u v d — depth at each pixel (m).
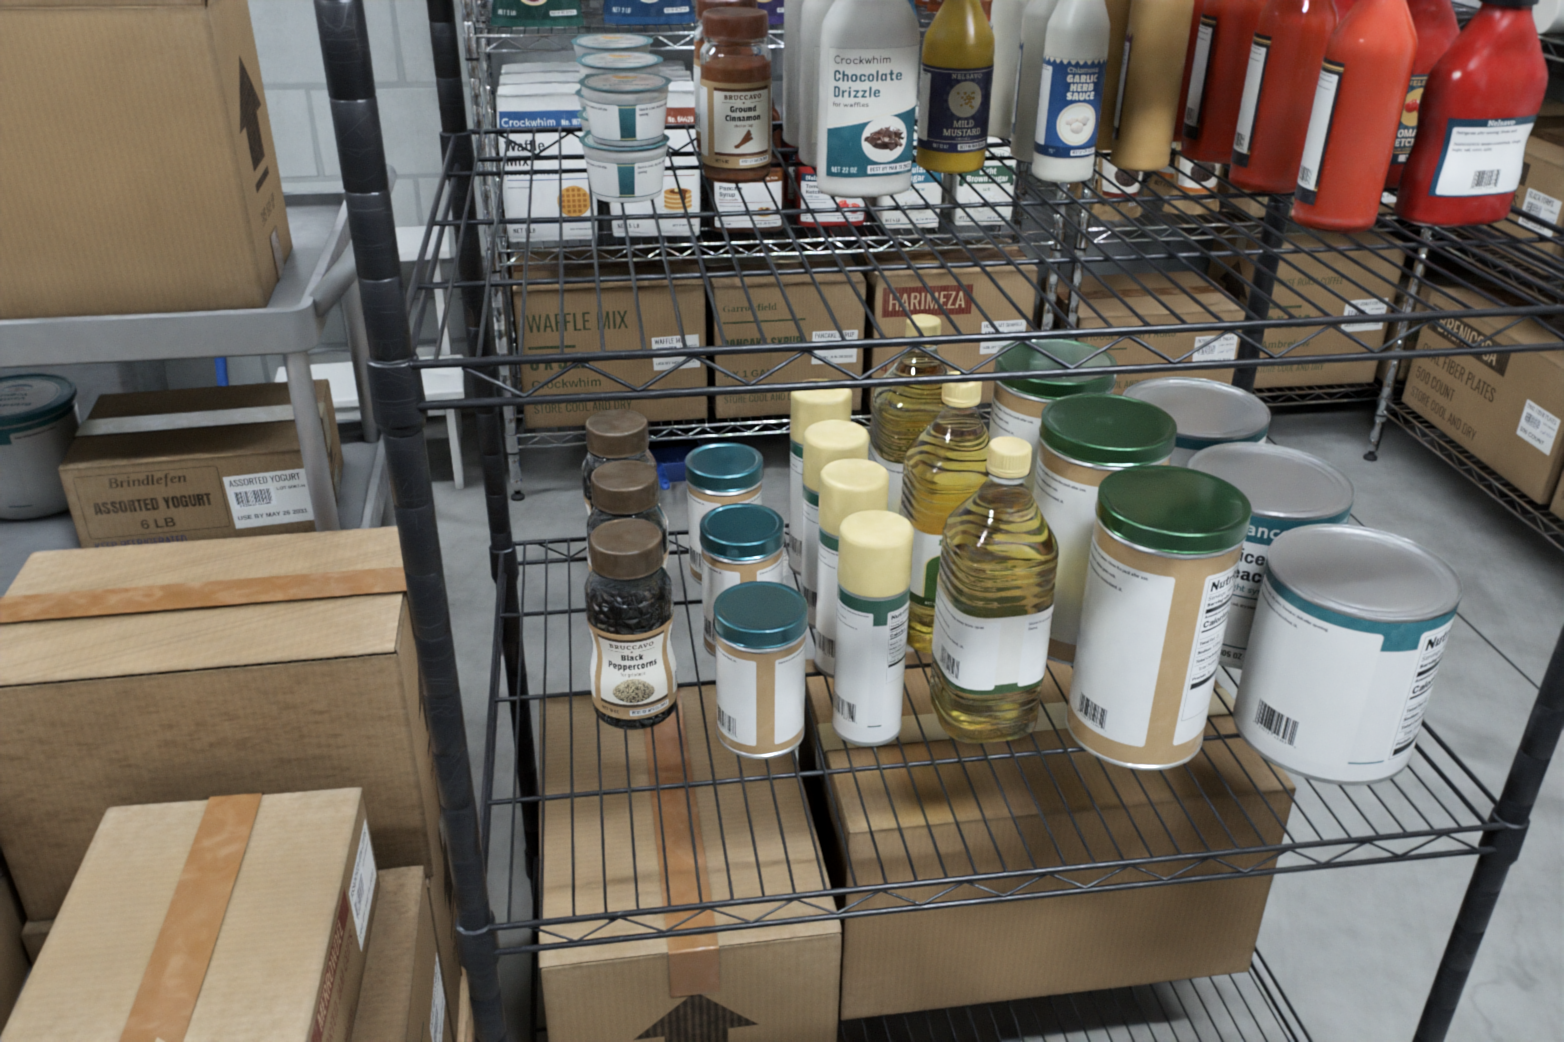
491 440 1.440
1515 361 2.651
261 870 1.167
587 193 2.659
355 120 0.711
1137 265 3.375
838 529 1.216
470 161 1.293
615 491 1.239
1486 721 2.267
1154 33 1.113
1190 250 3.375
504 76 2.688
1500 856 1.143
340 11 0.684
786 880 1.337
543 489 2.969
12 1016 1.030
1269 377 3.085
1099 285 3.119
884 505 1.218
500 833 2.007
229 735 1.269
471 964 1.028
